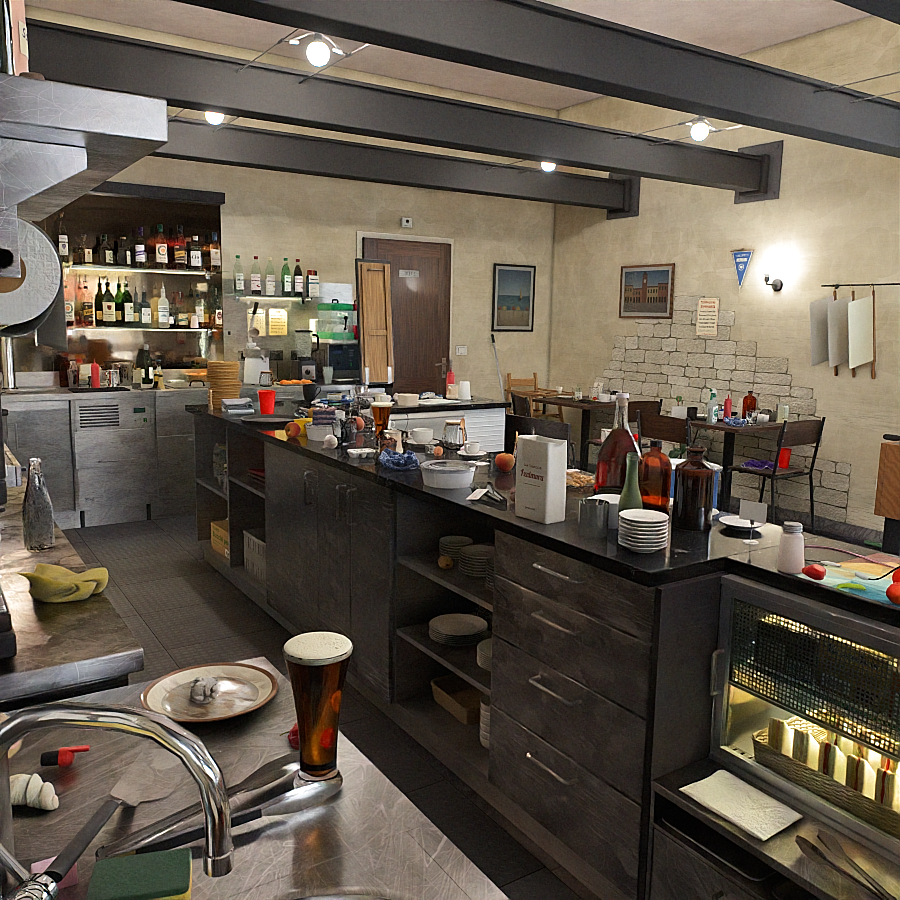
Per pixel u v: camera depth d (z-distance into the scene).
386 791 1.042
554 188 6.833
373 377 6.469
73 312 5.826
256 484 4.133
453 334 7.717
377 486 2.883
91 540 5.320
